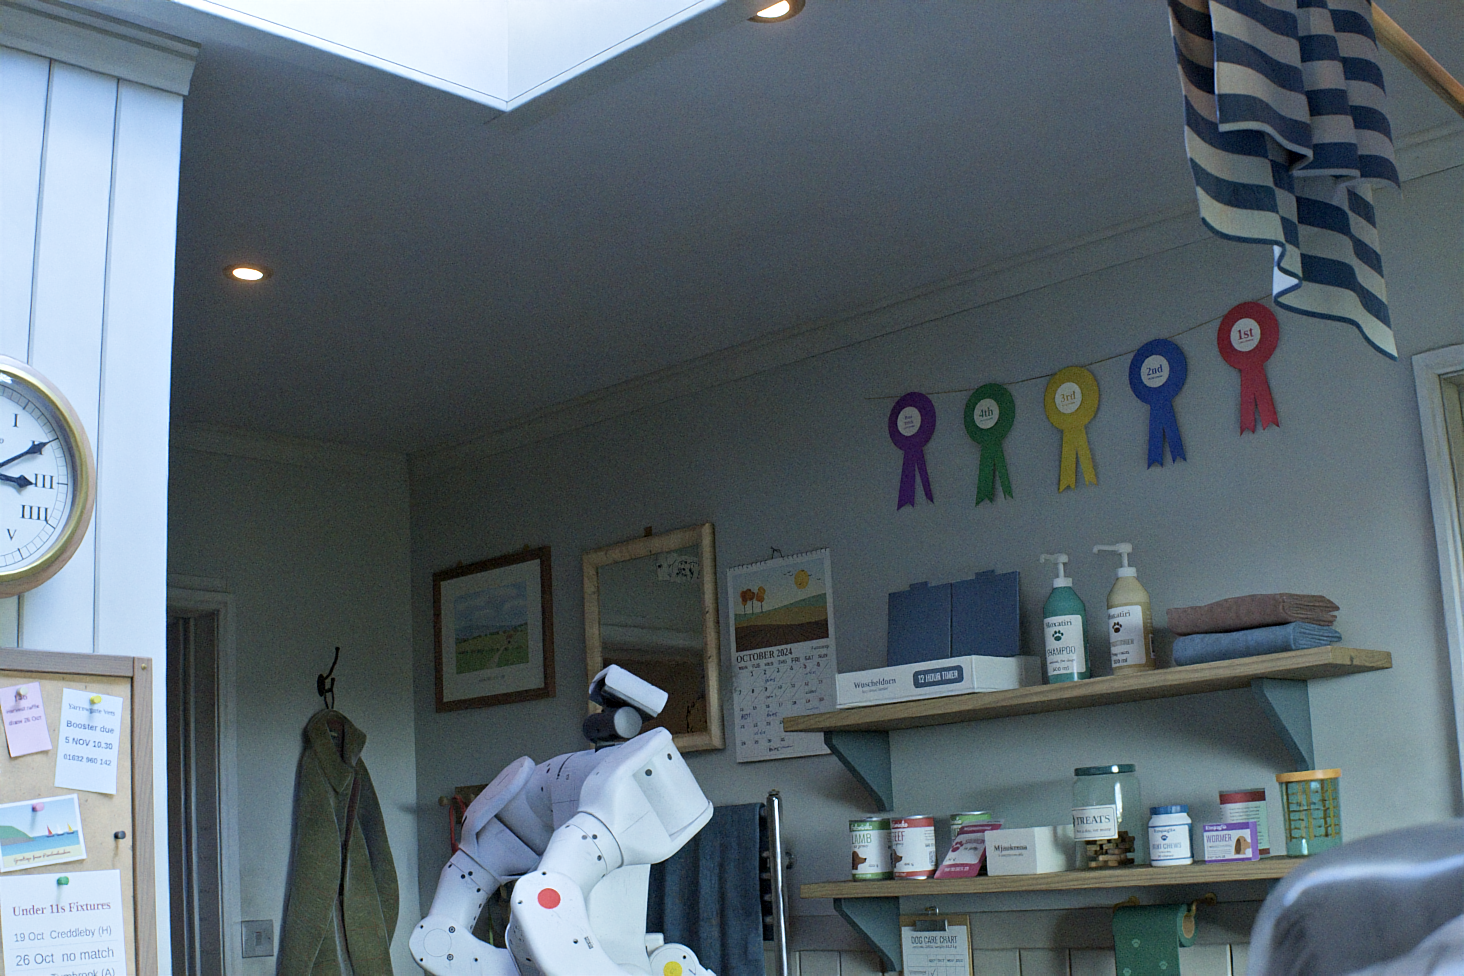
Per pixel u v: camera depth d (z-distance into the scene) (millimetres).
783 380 3436
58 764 1760
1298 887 564
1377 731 2498
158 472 1936
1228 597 2703
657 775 2199
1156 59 2246
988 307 3102
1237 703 2670
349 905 3827
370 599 4141
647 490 3677
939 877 2800
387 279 2961
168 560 3732
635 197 2659
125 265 1944
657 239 2853
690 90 2283
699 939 3261
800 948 3240
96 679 1815
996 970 2926
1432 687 2445
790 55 2194
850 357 3320
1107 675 2844
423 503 4244
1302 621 2423
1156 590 2797
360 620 4108
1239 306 2733
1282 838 2586
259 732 3834
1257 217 1256
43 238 1865
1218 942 2640
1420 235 2531
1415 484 2500
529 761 2598
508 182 2564
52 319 1859
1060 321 2988
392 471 4249
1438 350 2474
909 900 3075
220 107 2219
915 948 3042
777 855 3177
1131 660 2662
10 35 1855
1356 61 1438
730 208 2731
